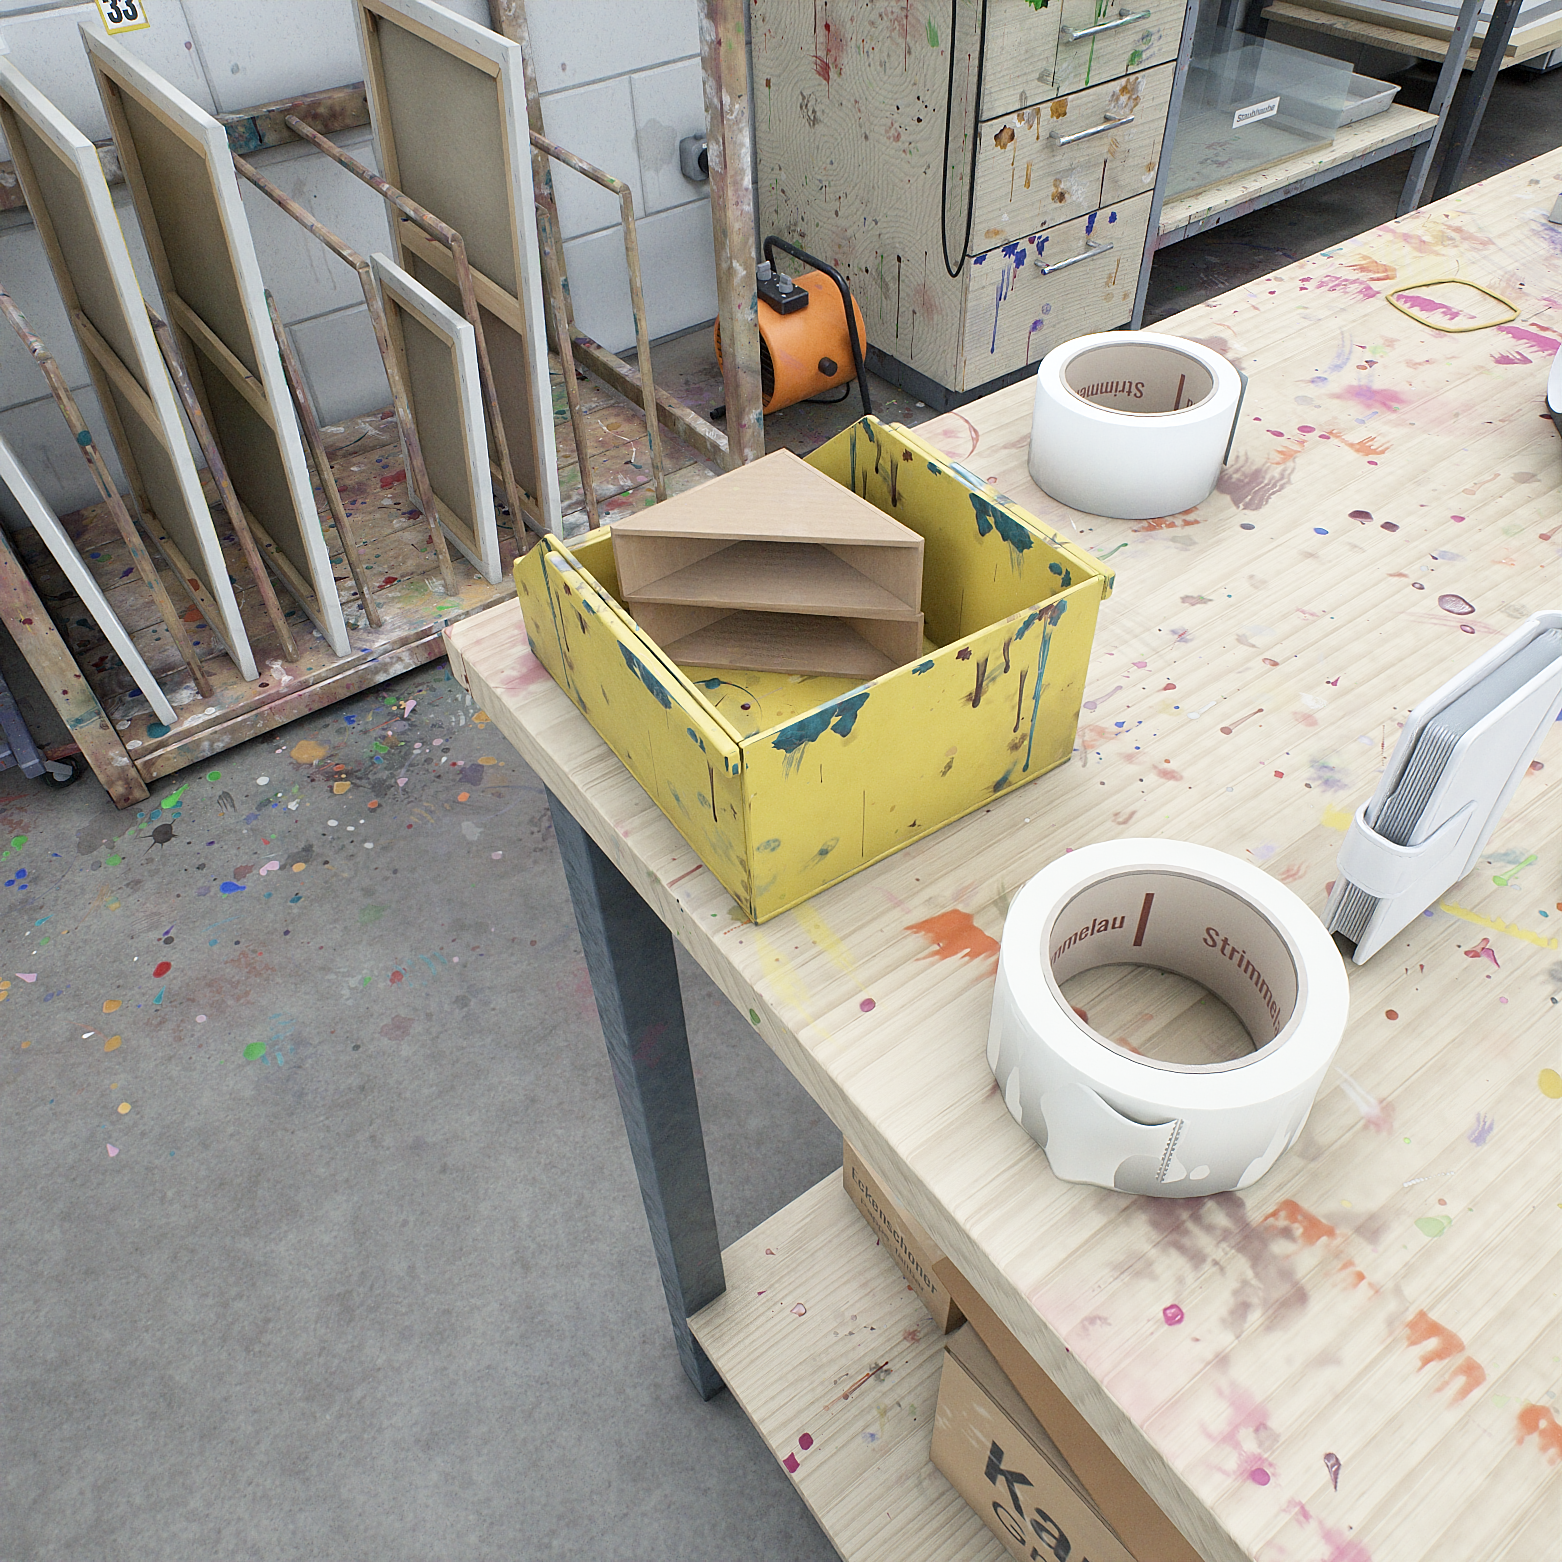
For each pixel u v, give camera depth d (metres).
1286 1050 0.350
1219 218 2.483
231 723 1.771
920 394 2.448
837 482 0.566
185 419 2.168
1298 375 0.714
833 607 0.511
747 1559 1.086
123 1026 1.491
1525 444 0.655
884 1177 0.409
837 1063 0.411
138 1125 1.399
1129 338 0.647
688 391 2.512
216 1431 1.174
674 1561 1.087
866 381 2.289
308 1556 1.100
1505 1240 0.364
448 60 1.706
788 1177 1.328
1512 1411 0.332
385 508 2.105
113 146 1.847
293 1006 1.503
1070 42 2.010
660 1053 0.772
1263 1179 0.378
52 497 2.114
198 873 1.656
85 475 2.125
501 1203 1.319
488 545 1.898
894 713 0.420
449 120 1.771
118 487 2.167
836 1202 1.098
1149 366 0.649
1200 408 0.596
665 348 2.643
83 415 2.071
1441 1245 0.363
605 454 2.203
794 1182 1.324
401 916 1.593
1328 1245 0.364
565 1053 1.444
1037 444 0.634
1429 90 3.543
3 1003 1.521
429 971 1.532
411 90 1.835
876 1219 1.055
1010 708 0.457
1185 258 2.858
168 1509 1.130
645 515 0.502
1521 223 0.842
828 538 0.488
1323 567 0.588
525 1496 1.126
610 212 2.416
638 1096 0.789
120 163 1.760
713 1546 1.093
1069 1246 0.366
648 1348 1.211
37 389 2.010
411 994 1.509
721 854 0.449
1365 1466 0.324
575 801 0.518
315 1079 1.431
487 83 1.641
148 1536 1.116
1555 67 3.513
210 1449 1.163
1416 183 2.825
